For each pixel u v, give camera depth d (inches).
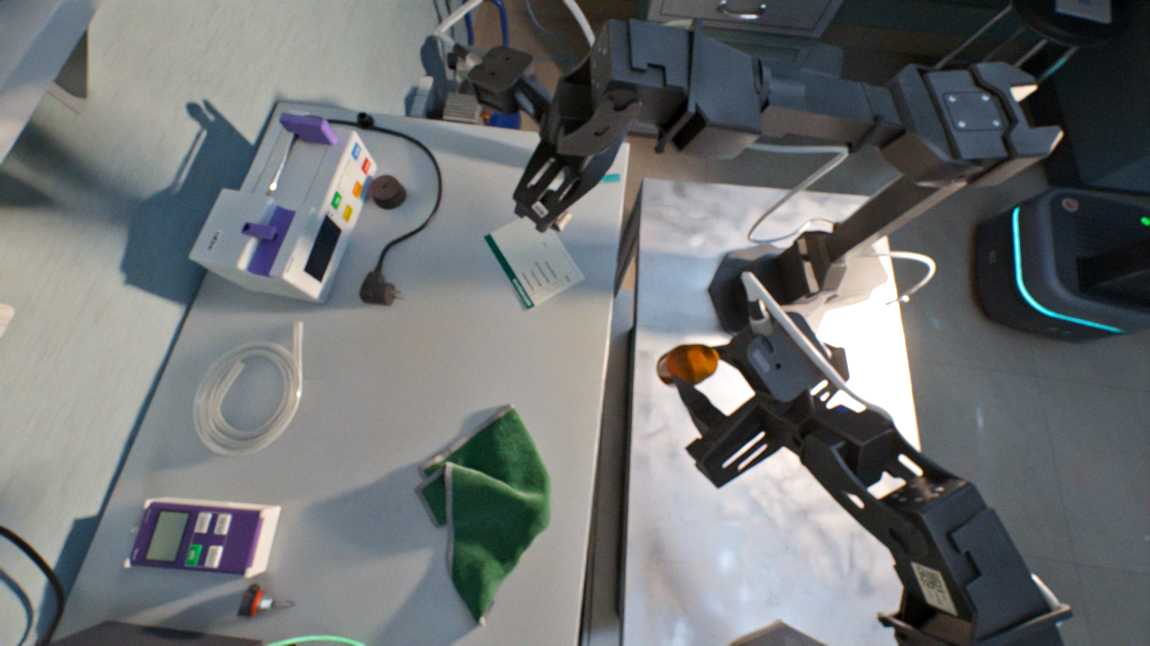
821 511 25.68
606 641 43.24
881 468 10.63
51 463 19.38
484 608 19.62
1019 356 58.25
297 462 22.38
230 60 25.80
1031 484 53.27
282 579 20.73
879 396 27.78
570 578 20.75
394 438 22.75
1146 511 52.32
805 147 13.57
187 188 24.15
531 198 14.20
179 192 23.71
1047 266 51.78
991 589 8.34
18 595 18.82
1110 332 52.89
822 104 12.00
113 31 19.48
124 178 20.79
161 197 22.74
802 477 26.27
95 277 20.13
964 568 8.50
